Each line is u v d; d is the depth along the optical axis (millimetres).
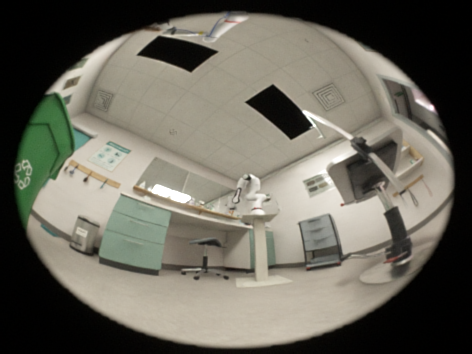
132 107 1443
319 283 462
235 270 1618
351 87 969
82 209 830
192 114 1749
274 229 2145
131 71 780
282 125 1887
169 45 481
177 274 950
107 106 1245
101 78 614
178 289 476
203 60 881
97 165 1221
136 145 1890
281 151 2444
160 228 1027
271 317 150
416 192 563
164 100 1457
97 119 1371
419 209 433
